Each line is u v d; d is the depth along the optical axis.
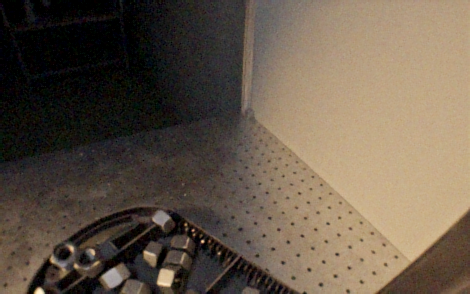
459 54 0.218
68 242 0.275
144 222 0.363
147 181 0.449
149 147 0.537
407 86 0.281
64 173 0.452
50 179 0.435
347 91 0.372
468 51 0.210
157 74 2.353
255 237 0.360
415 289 0.164
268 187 0.449
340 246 0.347
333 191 0.444
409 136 0.294
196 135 0.588
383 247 0.343
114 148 0.529
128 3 3.388
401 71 0.284
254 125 0.631
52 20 2.404
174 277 0.268
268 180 0.464
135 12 2.906
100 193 0.416
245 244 0.350
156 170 0.475
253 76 0.619
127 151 0.522
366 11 0.304
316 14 0.386
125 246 0.299
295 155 0.532
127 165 0.483
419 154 0.286
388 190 0.340
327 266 0.321
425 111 0.267
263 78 0.581
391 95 0.305
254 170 0.487
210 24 1.046
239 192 0.436
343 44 0.355
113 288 0.279
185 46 1.413
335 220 0.388
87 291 0.268
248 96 0.650
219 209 0.402
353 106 0.368
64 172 0.455
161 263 0.308
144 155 0.513
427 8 0.233
